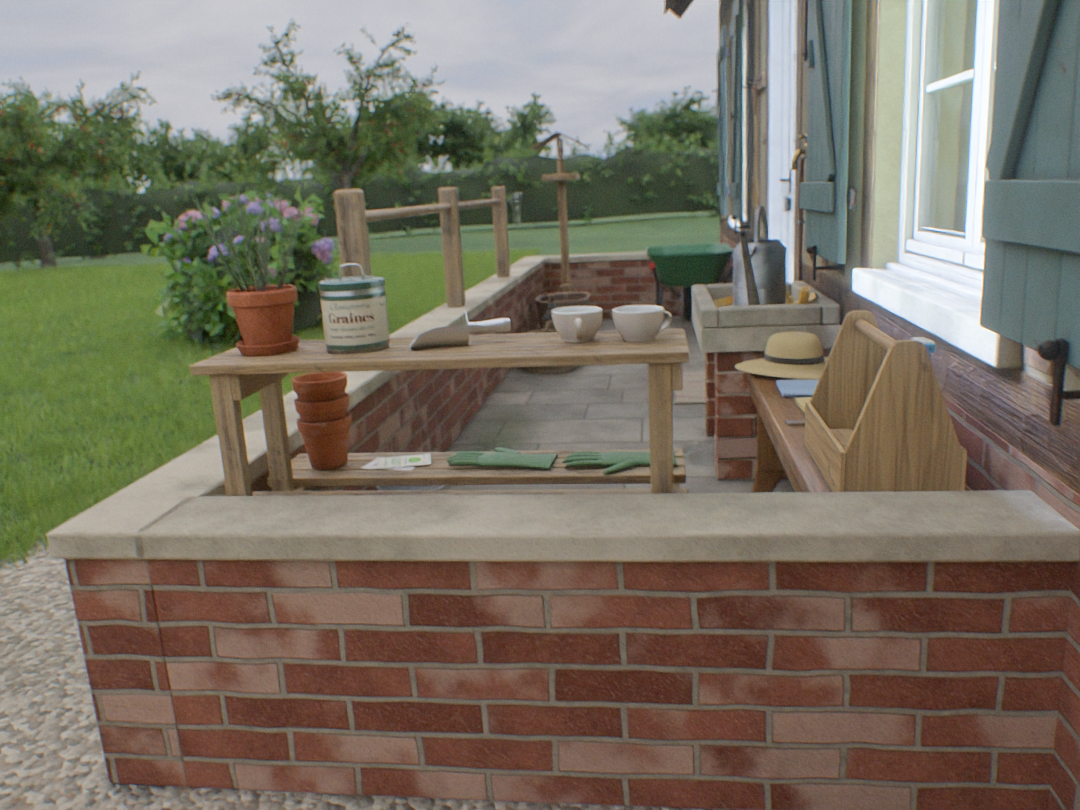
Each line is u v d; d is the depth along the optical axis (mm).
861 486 1590
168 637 1532
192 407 4649
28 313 9429
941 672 1372
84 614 1542
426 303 8351
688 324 6579
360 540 1423
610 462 1847
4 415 4740
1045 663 1348
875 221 2487
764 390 2495
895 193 2463
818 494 1488
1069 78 1111
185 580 1500
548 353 1523
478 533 1400
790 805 1462
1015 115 1235
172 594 1510
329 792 1570
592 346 1568
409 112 17849
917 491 1479
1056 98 1149
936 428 1549
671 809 1486
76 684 1987
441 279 11052
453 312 4032
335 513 1520
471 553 1405
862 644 1377
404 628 1470
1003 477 1570
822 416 1937
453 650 1468
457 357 1531
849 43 2433
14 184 16169
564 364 1506
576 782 1502
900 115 2412
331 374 1973
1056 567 1309
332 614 1480
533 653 1451
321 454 1917
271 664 1519
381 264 13211
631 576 1397
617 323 1588
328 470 1932
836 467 1620
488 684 1476
